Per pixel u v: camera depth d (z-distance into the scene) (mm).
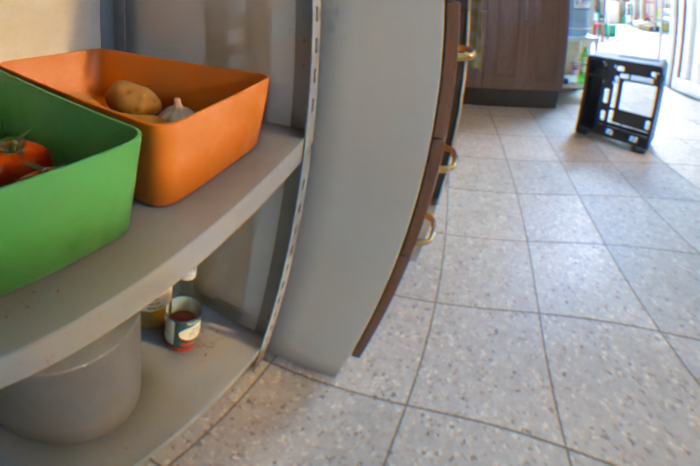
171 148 257
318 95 423
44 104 344
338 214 388
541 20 1056
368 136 369
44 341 133
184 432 276
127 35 699
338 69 403
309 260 411
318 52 396
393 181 337
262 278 467
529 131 893
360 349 312
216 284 536
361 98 379
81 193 196
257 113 360
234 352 394
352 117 386
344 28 397
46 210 179
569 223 314
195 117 272
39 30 578
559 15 955
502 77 1240
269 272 432
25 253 170
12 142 290
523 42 1145
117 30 680
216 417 301
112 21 685
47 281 180
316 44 392
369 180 361
